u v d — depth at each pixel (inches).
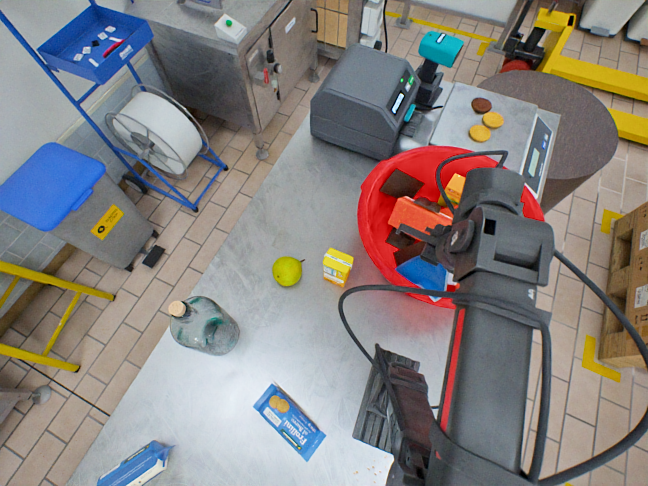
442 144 33.08
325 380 27.35
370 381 26.12
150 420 26.38
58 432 56.12
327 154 37.22
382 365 16.15
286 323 29.38
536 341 60.68
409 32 98.35
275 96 72.89
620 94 86.04
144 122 57.13
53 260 66.75
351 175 35.94
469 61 92.51
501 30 97.84
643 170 75.95
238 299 30.39
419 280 25.66
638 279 57.61
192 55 61.69
